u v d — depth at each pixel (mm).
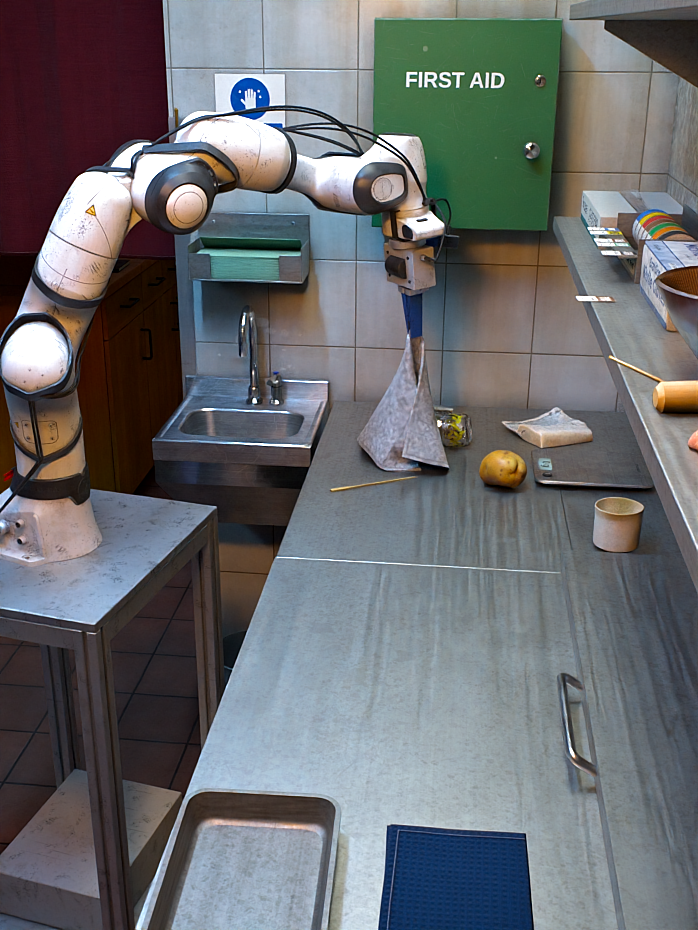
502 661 1468
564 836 1150
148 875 2062
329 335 2471
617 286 1446
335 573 1703
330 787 1222
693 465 852
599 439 2267
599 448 2218
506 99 2097
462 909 1050
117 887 1777
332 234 2384
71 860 1991
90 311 1704
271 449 2254
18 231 2626
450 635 1531
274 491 2305
